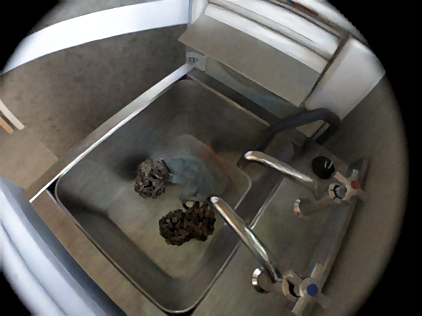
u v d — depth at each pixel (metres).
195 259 0.539
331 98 0.366
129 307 0.294
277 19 0.345
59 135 0.860
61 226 0.340
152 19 0.591
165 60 0.755
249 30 0.401
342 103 0.357
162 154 0.678
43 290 0.268
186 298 0.350
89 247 0.329
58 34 0.504
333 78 0.336
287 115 0.609
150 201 0.602
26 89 0.601
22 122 0.705
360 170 0.380
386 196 0.286
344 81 0.325
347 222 0.326
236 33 0.406
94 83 0.714
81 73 0.655
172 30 0.653
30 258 0.296
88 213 0.456
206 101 0.560
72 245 0.328
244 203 0.559
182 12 0.606
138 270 0.378
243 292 0.316
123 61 0.686
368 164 0.409
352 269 0.261
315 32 0.321
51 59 0.560
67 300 0.276
